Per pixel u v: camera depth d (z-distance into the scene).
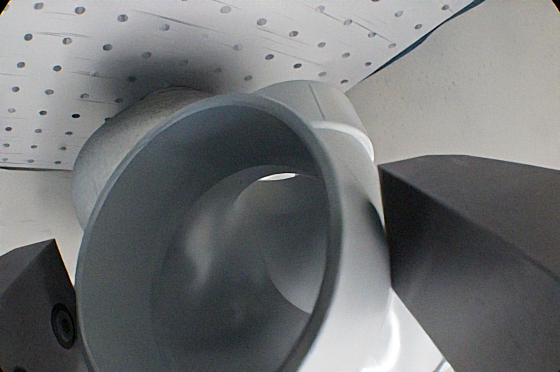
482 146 0.485
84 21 0.371
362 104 0.631
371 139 0.617
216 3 0.408
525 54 0.435
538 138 0.429
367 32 0.516
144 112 0.415
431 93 0.553
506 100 0.460
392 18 0.495
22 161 0.590
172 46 0.456
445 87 0.532
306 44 0.515
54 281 0.061
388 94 0.603
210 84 0.551
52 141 0.567
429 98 0.555
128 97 0.526
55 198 0.640
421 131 0.562
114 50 0.431
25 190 0.611
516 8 0.430
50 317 0.056
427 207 0.052
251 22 0.451
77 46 0.403
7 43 0.344
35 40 0.365
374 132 0.613
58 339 0.056
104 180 0.402
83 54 0.419
